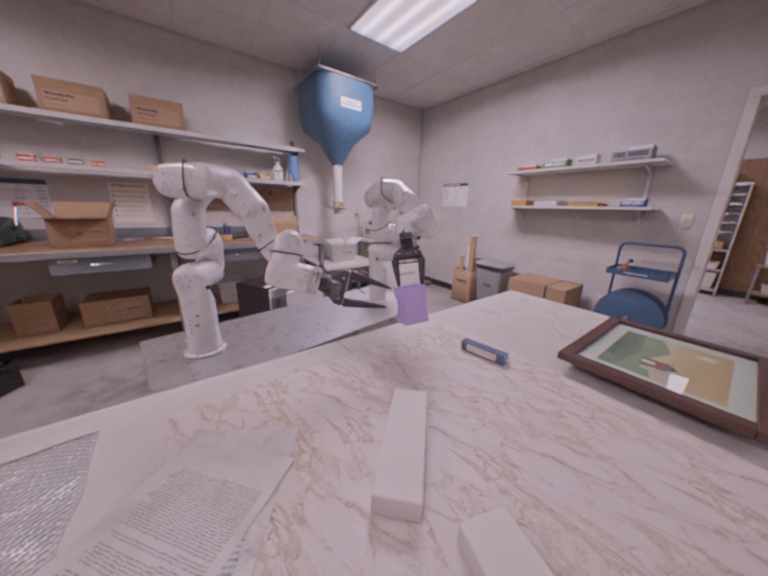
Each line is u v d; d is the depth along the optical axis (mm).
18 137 2095
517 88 3083
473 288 3644
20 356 2175
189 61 2570
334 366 804
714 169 2028
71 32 2134
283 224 3179
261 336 1060
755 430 532
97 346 2354
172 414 606
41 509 415
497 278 3207
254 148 2994
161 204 2677
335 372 775
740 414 590
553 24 2232
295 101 3179
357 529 400
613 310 2337
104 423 577
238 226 3107
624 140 2411
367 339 975
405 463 461
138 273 2689
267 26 2356
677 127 2149
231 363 876
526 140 3079
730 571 364
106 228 2051
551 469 501
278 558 364
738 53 1878
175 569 350
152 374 809
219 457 505
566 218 2858
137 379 1934
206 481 461
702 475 497
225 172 712
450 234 4149
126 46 2318
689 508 441
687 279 2213
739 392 664
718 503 450
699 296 4303
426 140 4291
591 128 2589
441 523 410
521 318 1204
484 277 3351
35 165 1973
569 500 448
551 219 2977
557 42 2467
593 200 2650
